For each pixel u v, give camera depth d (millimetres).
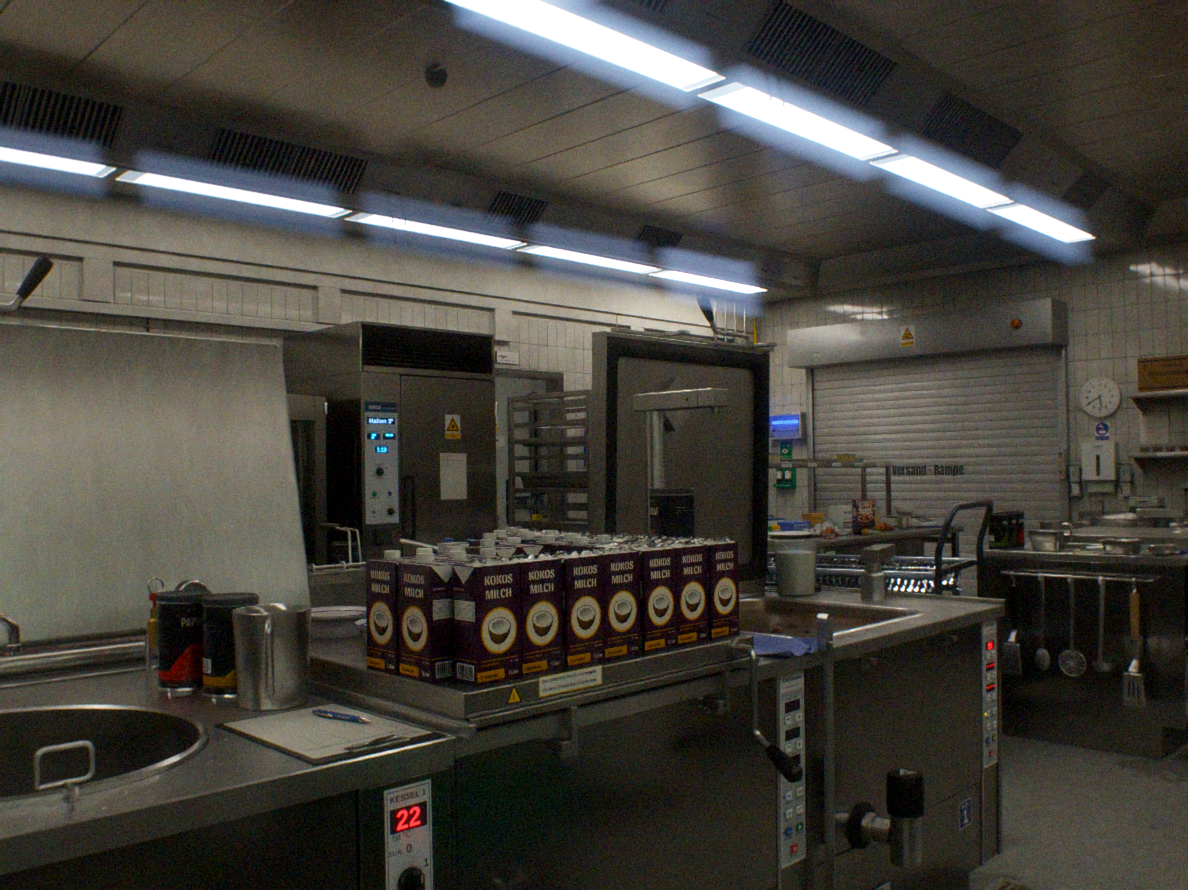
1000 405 8774
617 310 9130
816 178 7003
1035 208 6745
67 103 5105
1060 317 8296
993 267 8810
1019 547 5135
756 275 9408
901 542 6528
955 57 4911
